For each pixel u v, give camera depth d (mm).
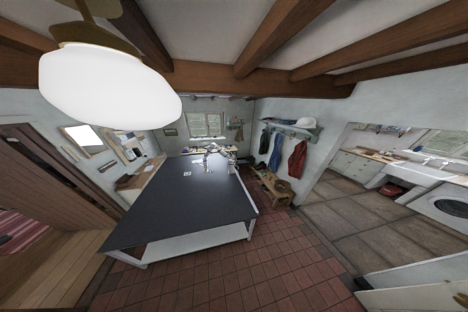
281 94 866
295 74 745
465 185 1539
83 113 185
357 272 1235
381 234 1614
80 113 186
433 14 297
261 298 1059
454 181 1624
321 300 1050
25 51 400
